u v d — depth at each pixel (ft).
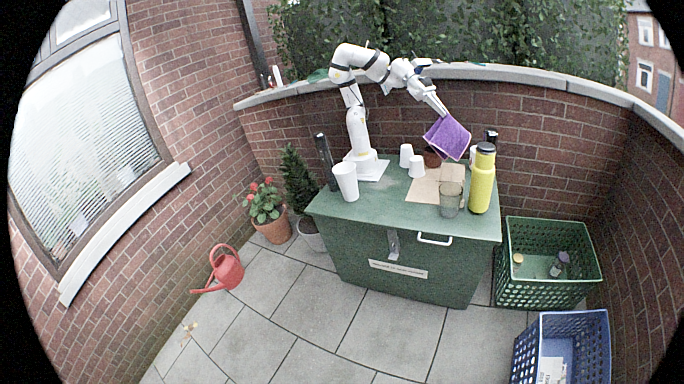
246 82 4.784
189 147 3.769
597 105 1.582
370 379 2.469
